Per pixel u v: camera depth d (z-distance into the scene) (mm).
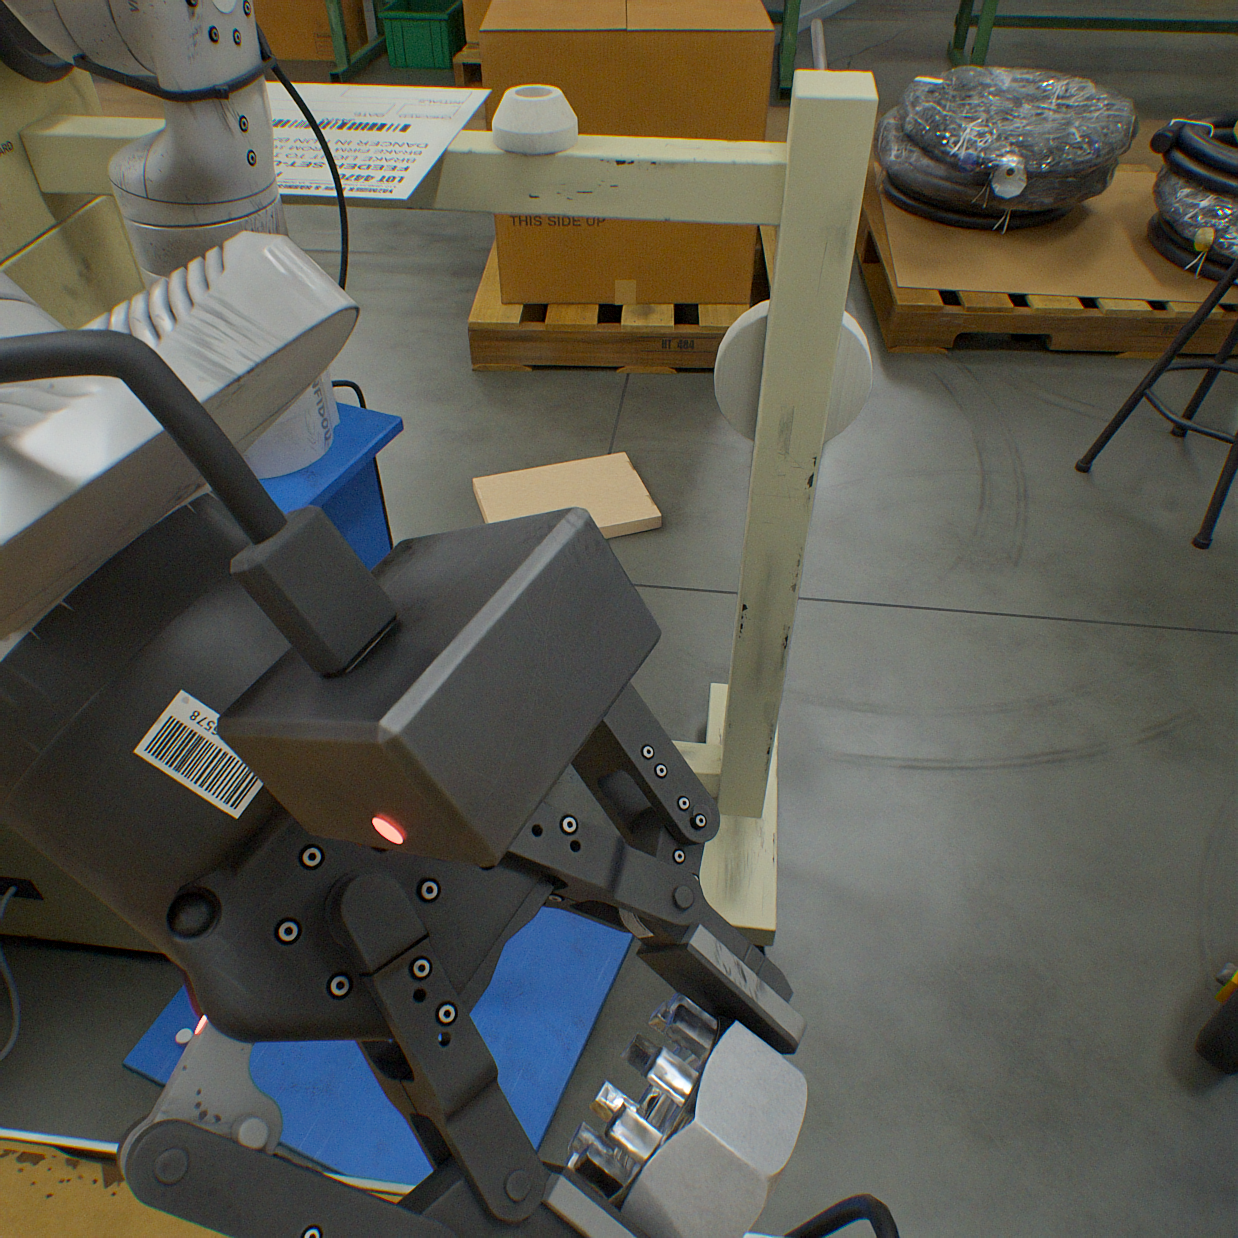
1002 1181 1037
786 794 1409
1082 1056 1133
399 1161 1039
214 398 136
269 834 179
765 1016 219
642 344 2259
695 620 1679
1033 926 1255
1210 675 1582
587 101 2010
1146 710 1526
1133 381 2278
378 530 786
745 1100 203
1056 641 1640
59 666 154
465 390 2252
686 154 770
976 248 2530
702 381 2281
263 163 576
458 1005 181
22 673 153
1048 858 1329
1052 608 1701
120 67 525
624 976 1206
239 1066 172
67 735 155
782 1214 1014
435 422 2150
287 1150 1060
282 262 149
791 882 1302
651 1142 197
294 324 145
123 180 553
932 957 1224
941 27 4851
